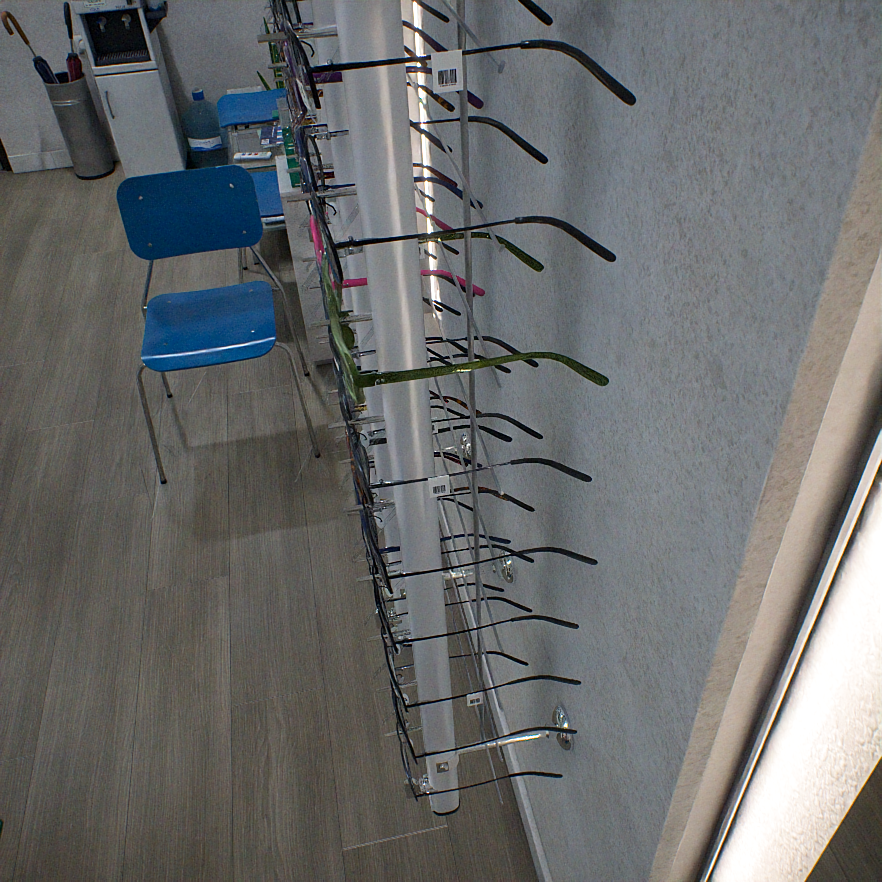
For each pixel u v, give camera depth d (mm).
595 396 559
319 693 2080
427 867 1757
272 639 2208
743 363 352
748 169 322
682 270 395
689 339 400
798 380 315
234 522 2535
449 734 775
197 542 2480
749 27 305
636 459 501
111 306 3509
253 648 2189
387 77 381
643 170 420
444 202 1020
